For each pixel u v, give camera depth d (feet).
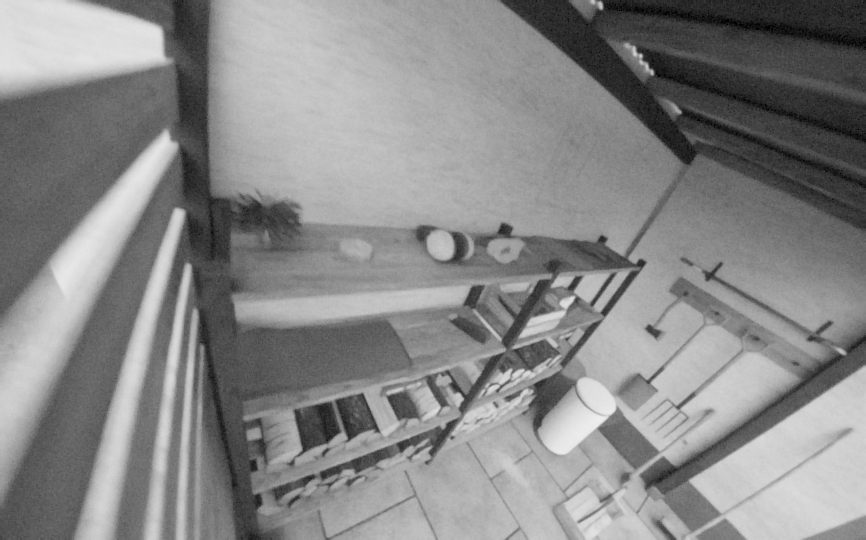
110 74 0.695
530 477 6.119
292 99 1.979
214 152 1.919
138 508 0.763
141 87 0.937
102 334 0.660
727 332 5.553
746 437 5.062
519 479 6.006
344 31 1.879
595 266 4.186
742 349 5.203
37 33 1.201
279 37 1.724
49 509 0.416
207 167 1.825
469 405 4.631
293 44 1.784
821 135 2.459
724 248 5.574
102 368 0.647
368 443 3.851
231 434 2.165
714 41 1.978
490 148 3.148
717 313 5.478
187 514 1.309
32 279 0.424
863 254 4.002
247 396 2.258
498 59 2.558
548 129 3.401
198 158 1.766
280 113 1.993
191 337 2.104
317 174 2.401
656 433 6.664
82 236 1.767
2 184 0.364
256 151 2.059
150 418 0.959
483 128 2.947
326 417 3.523
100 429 0.610
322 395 2.522
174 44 1.396
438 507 5.088
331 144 2.312
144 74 0.959
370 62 2.082
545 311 4.678
